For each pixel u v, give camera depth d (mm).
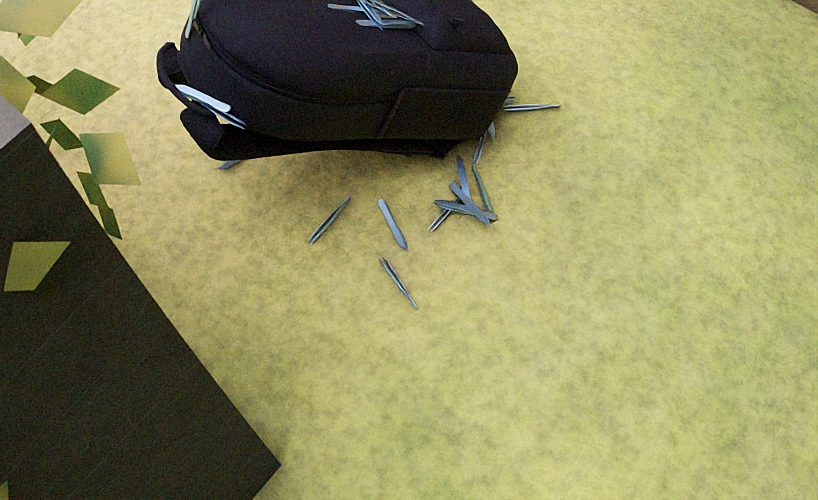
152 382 479
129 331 423
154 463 547
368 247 992
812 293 953
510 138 1091
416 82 878
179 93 796
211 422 599
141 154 1077
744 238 1000
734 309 941
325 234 1003
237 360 905
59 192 314
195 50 814
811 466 827
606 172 1059
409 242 996
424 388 887
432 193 1038
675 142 1090
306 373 897
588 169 1061
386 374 897
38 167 295
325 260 981
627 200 1033
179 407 533
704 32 1221
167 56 868
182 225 1010
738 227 1009
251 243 995
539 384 890
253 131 816
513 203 1030
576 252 988
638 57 1184
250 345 916
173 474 589
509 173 1057
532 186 1045
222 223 1012
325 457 842
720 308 942
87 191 627
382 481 827
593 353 911
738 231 1006
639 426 860
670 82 1156
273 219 1015
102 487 494
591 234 1003
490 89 971
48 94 543
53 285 343
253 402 876
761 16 1249
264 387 887
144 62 1180
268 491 820
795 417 861
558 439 853
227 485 717
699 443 847
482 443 851
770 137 1098
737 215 1020
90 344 395
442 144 1052
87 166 1066
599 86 1148
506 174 1056
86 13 1251
